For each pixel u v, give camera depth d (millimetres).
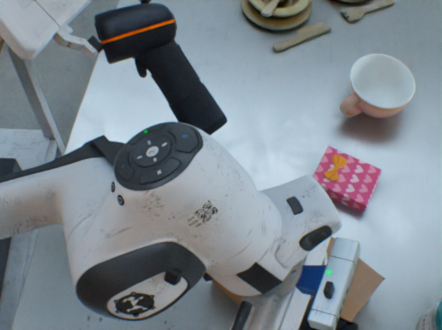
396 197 866
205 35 1025
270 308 546
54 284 794
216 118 626
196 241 453
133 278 443
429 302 780
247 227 468
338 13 1058
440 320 667
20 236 1587
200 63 993
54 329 761
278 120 935
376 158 900
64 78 2056
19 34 532
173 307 781
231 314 776
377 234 835
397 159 899
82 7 593
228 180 443
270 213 500
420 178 882
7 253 1549
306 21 1045
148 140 447
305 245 511
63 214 518
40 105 1606
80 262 458
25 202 525
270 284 515
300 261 566
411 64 999
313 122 933
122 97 957
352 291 709
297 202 525
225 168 444
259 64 992
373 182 847
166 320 771
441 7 1077
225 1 1069
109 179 509
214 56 1001
